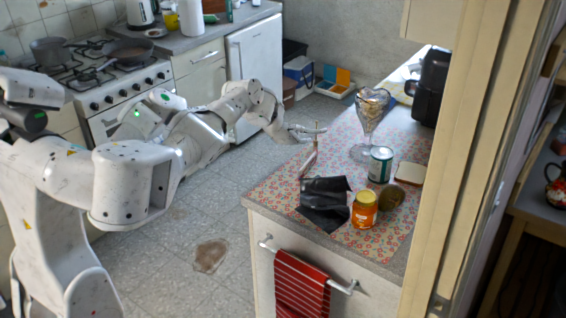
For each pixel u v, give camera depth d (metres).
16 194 0.879
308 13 3.992
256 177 3.016
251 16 2.907
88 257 1.013
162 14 2.787
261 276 1.637
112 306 1.078
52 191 0.797
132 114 1.228
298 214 1.394
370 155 1.476
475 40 0.697
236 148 3.297
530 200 1.482
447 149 0.816
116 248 2.514
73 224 0.971
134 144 0.849
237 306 2.197
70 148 0.818
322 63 4.160
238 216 2.711
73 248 0.991
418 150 1.666
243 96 1.225
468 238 0.881
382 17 3.591
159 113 1.300
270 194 1.473
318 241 1.337
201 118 1.115
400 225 1.350
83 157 0.798
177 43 2.547
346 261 1.303
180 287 2.293
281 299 1.487
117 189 0.778
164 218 2.705
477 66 0.701
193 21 2.582
